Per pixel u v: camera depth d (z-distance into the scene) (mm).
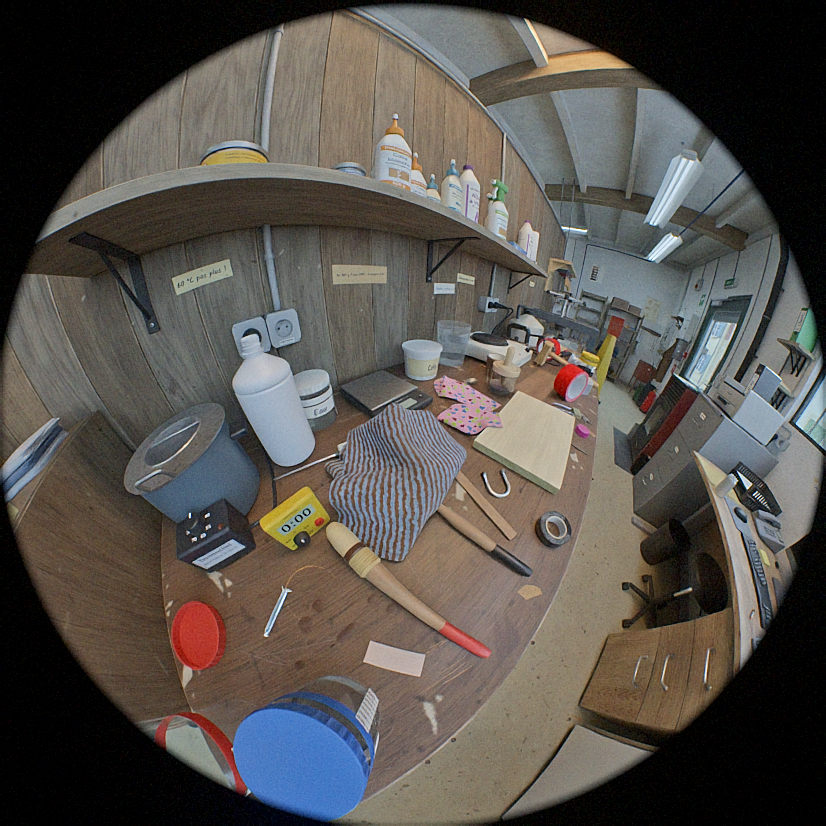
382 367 665
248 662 80
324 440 373
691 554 448
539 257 1156
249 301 300
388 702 78
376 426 310
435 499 239
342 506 230
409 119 203
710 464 409
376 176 200
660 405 1125
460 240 451
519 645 118
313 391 334
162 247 119
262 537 208
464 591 178
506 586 178
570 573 752
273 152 139
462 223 320
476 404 486
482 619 149
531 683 344
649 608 366
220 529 148
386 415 306
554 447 345
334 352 513
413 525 214
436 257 572
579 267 2825
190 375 268
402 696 84
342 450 329
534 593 164
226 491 192
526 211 757
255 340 209
